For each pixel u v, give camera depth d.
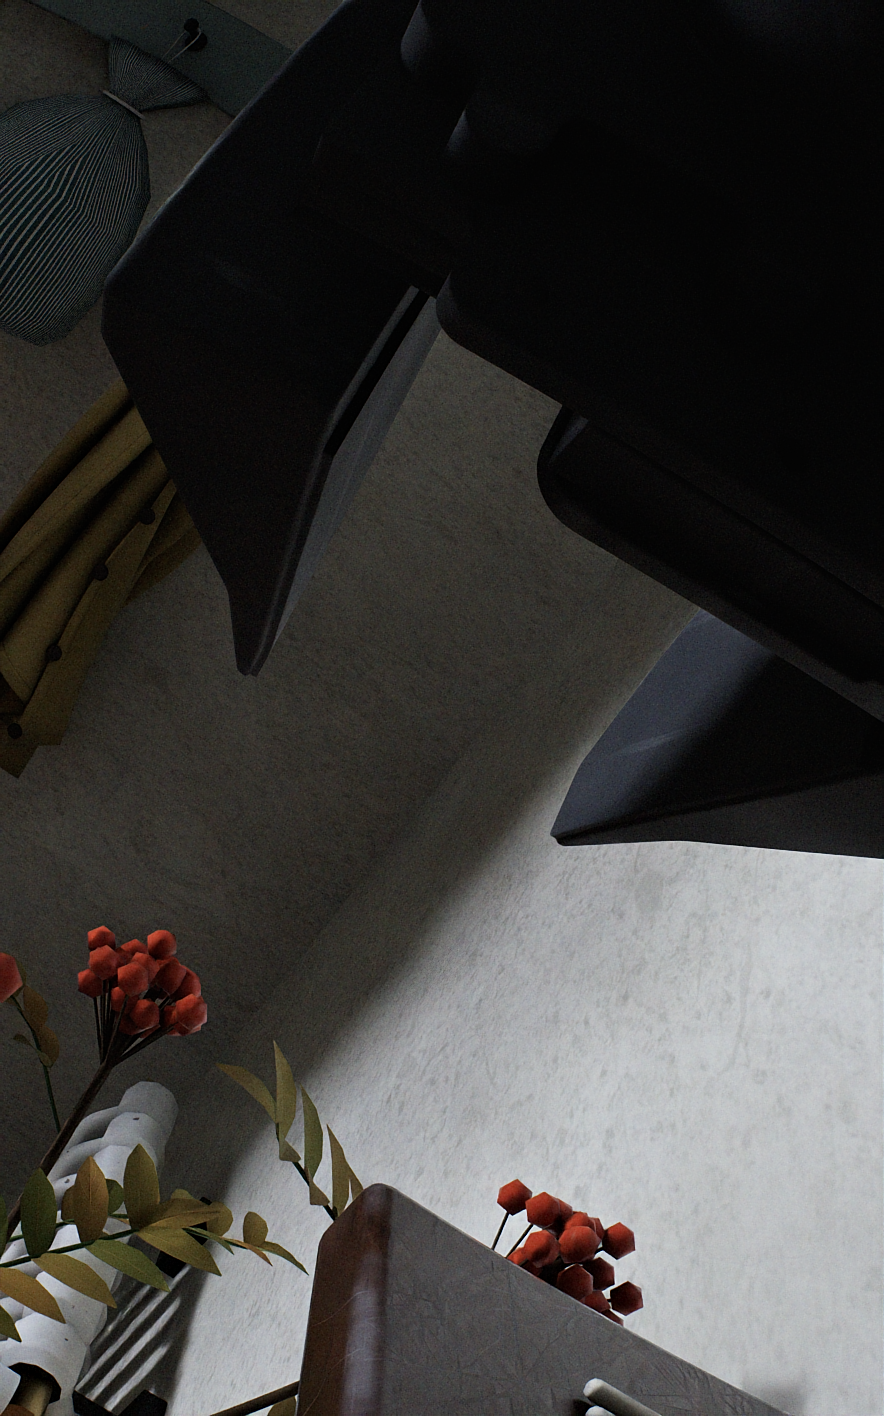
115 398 1.228
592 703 1.083
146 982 0.326
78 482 1.241
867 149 0.071
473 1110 0.662
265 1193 0.919
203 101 1.349
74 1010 1.581
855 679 0.091
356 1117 0.850
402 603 1.484
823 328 0.079
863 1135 0.352
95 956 0.333
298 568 0.122
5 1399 0.621
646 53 0.073
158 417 0.101
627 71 0.073
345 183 0.075
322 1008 1.220
